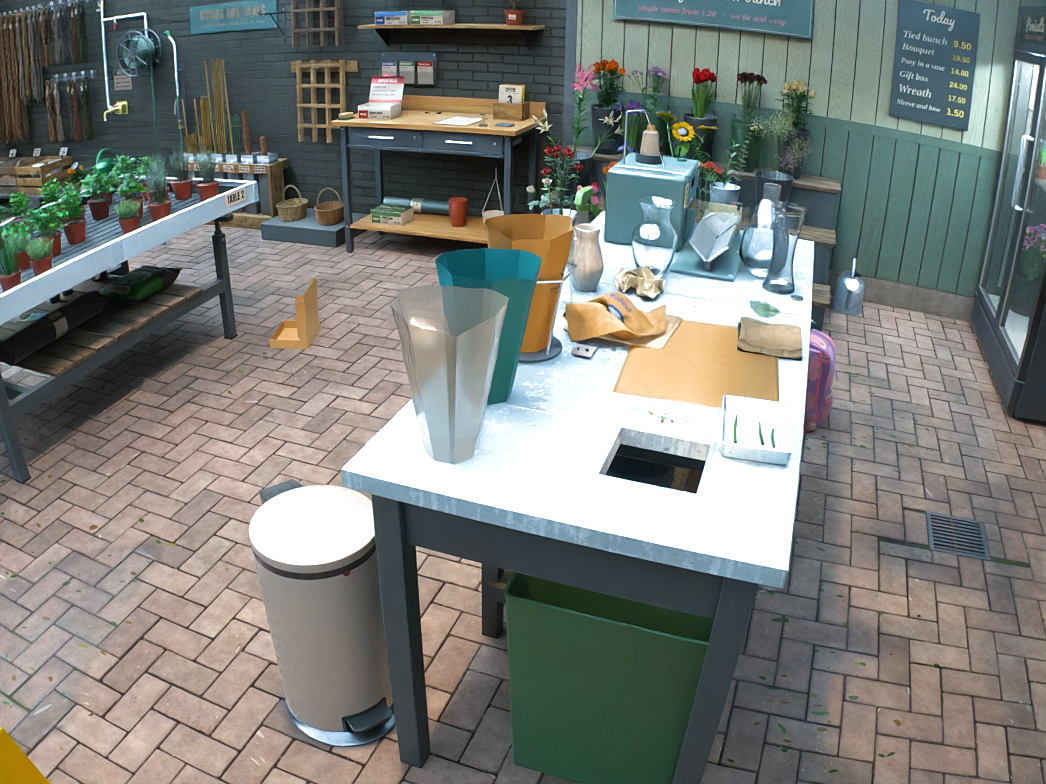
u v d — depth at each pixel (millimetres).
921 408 3562
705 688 1440
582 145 5018
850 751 1897
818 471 3098
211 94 5811
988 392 3719
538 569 1479
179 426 3351
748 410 1668
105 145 6419
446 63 5078
